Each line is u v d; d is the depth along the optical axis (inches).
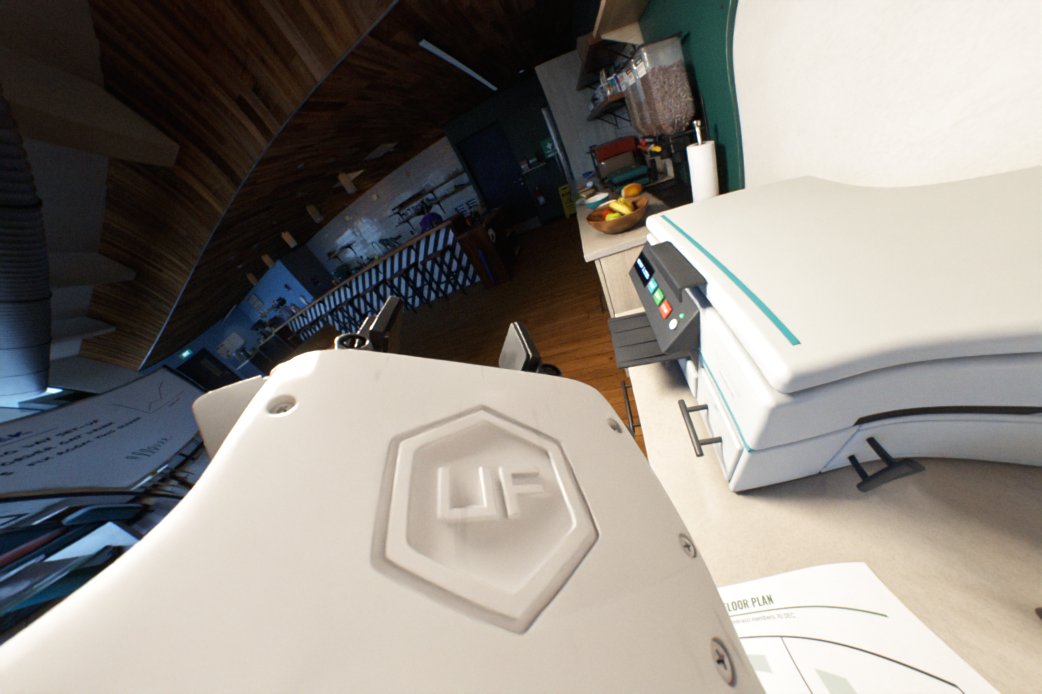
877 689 7.07
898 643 7.37
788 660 7.75
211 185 67.10
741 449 11.00
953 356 5.31
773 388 7.52
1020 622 7.35
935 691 6.95
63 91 50.18
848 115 12.75
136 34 47.05
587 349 75.01
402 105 94.12
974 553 8.06
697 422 17.82
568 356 76.19
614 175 56.30
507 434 2.23
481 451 1.97
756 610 9.12
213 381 246.77
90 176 67.26
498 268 137.06
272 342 293.32
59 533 119.80
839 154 13.92
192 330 191.43
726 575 10.87
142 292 108.18
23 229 53.05
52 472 74.86
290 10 40.99
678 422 18.47
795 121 16.30
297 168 88.18
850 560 8.73
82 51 49.76
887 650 7.34
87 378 172.37
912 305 5.87
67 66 50.95
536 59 108.85
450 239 147.43
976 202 7.67
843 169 14.03
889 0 11.25
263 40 44.08
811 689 7.30
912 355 5.39
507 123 156.30
